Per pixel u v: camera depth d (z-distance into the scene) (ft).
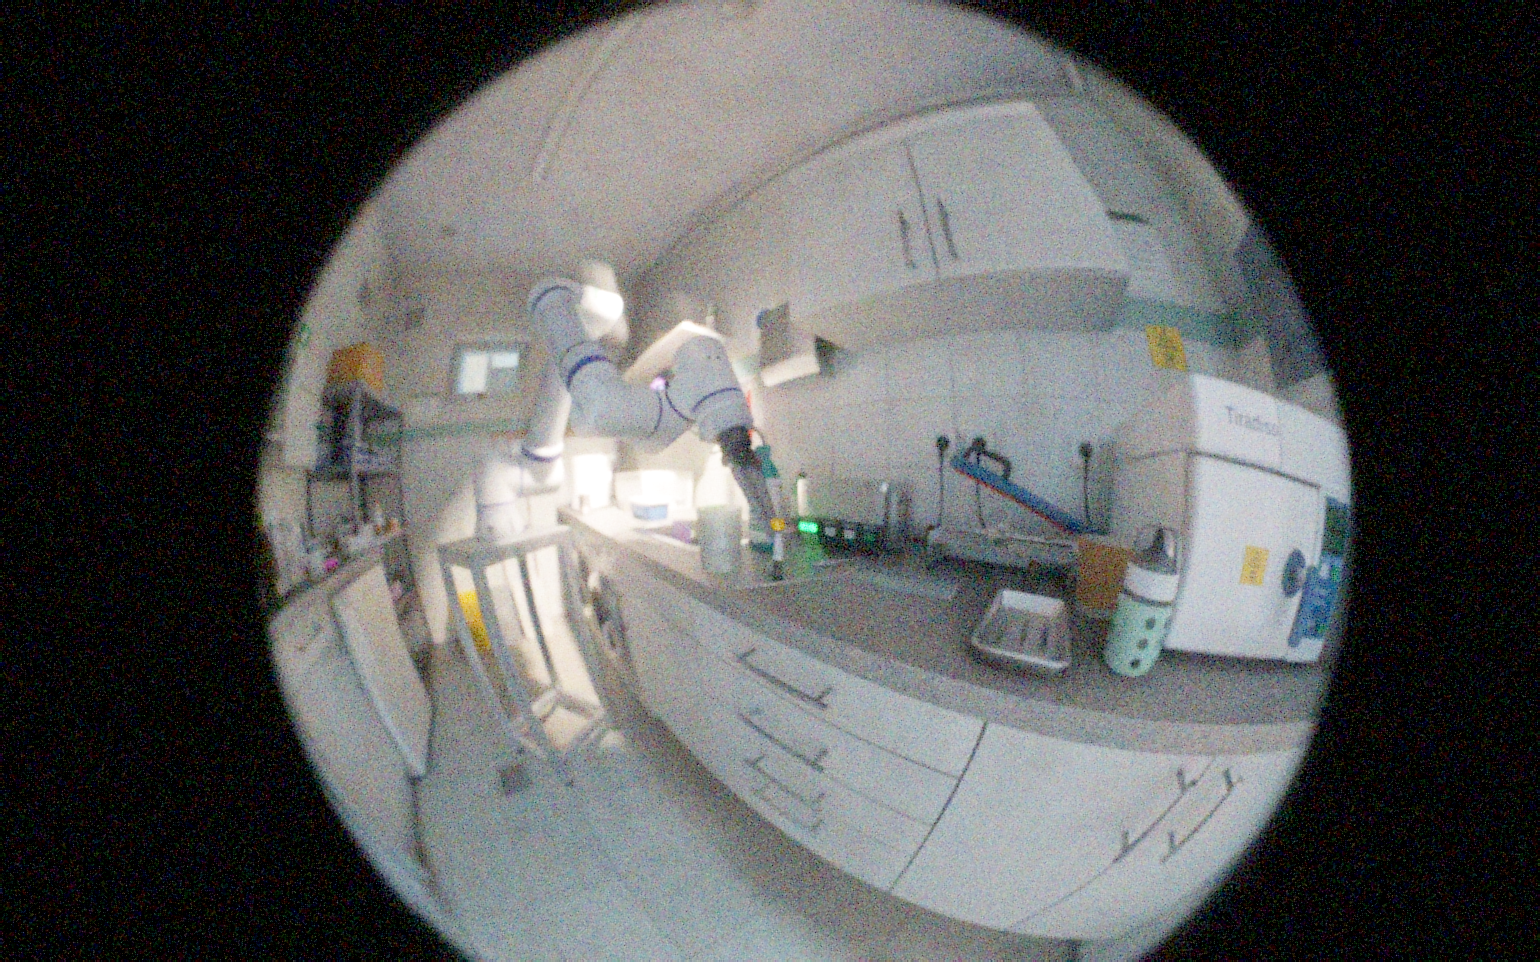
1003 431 2.270
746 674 1.789
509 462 2.372
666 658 2.676
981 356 2.249
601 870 1.355
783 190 3.157
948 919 1.029
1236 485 0.349
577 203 2.762
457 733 2.098
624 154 2.004
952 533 2.095
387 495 2.711
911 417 2.799
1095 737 0.523
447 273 2.306
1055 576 1.653
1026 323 1.800
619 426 1.428
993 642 1.007
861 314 2.174
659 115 1.379
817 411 3.492
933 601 1.437
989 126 0.697
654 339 4.354
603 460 5.363
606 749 3.096
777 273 3.538
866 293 1.857
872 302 1.957
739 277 4.033
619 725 3.621
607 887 1.182
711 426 1.579
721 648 1.928
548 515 6.442
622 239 4.440
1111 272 0.801
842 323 2.367
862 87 1.159
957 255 1.354
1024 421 2.133
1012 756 0.809
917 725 1.074
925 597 1.490
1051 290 1.254
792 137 2.345
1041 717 0.649
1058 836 0.606
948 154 1.055
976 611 1.292
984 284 1.448
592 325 2.143
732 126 1.973
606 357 1.468
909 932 0.988
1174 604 0.586
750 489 1.597
